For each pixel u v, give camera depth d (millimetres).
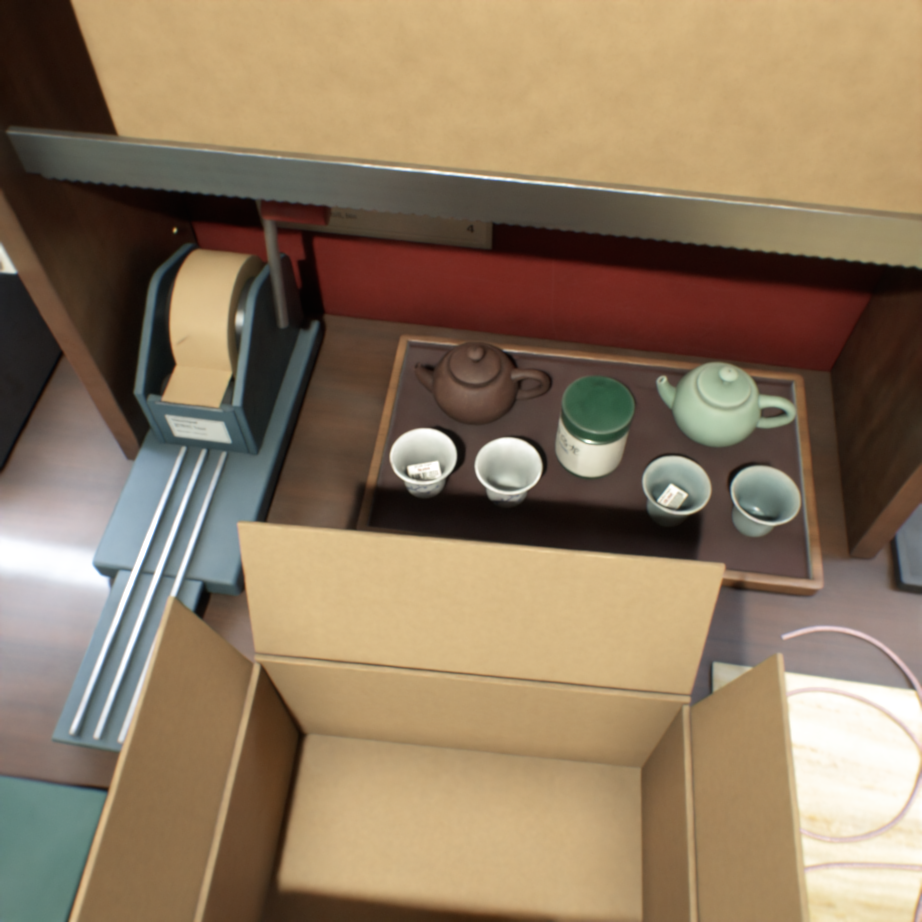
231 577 687
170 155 521
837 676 671
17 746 645
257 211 783
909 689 665
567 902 583
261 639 515
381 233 776
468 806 617
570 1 442
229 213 790
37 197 566
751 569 712
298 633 510
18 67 529
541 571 465
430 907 582
